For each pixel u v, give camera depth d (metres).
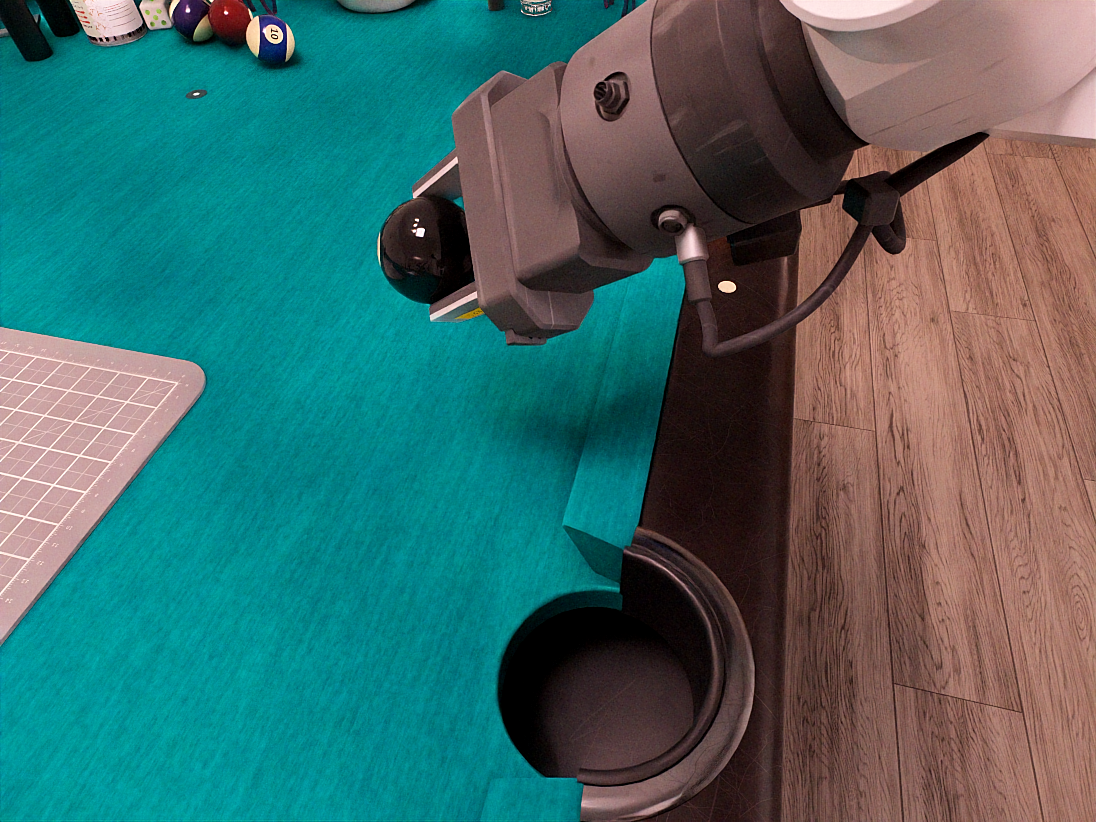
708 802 0.297
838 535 1.268
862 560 1.234
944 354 1.557
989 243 1.813
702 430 0.429
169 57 0.935
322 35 0.967
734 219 0.247
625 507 0.394
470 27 0.966
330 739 0.357
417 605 0.403
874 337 1.601
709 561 0.371
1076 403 1.450
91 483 0.467
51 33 1.005
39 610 0.411
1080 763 1.011
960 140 0.239
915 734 1.044
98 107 0.844
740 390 0.450
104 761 0.355
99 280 0.619
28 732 0.366
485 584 0.411
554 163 0.277
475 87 0.844
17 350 0.557
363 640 0.391
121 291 0.607
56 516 0.451
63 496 0.461
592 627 0.518
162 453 0.486
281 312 0.581
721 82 0.209
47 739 0.363
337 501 0.453
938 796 0.990
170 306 0.591
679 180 0.234
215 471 0.473
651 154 0.232
